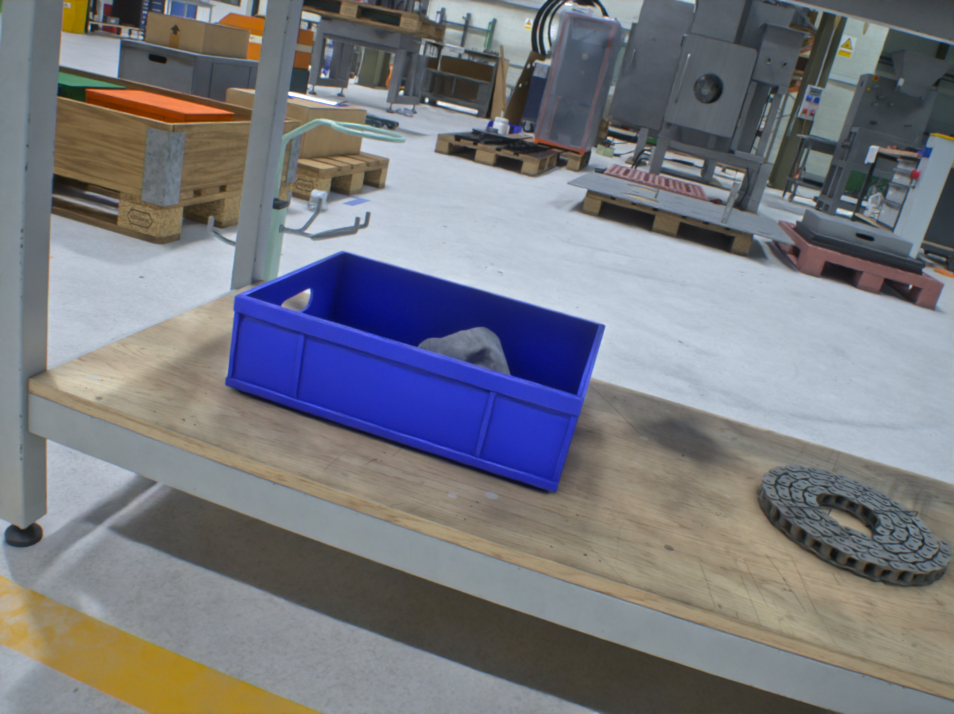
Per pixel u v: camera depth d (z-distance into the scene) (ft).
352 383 2.710
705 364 7.117
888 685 2.149
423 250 8.852
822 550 2.630
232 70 11.117
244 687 2.469
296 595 2.960
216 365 3.031
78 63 21.787
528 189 16.142
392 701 2.567
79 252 6.143
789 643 2.184
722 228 14.073
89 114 6.584
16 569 2.702
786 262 14.798
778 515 2.820
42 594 2.623
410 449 2.748
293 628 2.787
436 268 8.210
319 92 30.862
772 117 21.410
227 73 11.013
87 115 6.592
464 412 2.639
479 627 3.029
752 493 3.026
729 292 10.621
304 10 20.833
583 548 2.389
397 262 8.084
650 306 8.773
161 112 7.909
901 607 2.444
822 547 2.632
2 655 2.327
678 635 2.263
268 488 2.461
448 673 2.752
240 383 2.804
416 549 2.392
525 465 2.643
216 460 2.479
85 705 2.242
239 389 2.814
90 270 5.809
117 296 5.437
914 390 7.966
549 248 10.631
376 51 43.187
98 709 2.241
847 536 2.690
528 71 35.866
